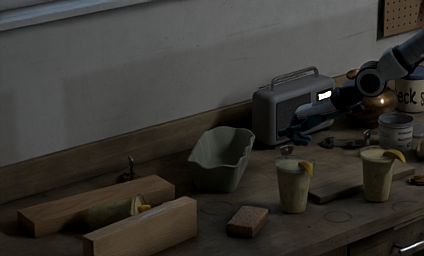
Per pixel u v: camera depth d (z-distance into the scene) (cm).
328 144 325.8
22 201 292.3
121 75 306.5
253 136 310.4
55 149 299.6
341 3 349.8
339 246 275.5
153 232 263.0
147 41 308.9
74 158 301.1
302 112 276.7
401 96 350.2
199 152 305.1
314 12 343.9
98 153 305.4
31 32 286.1
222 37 324.5
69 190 298.6
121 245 256.9
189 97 322.8
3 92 285.6
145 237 261.6
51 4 292.0
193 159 298.8
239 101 334.7
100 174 307.6
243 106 332.8
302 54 345.3
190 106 323.9
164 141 318.2
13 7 288.0
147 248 262.8
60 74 294.6
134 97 311.0
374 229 281.9
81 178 304.1
